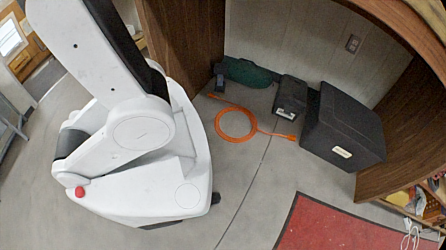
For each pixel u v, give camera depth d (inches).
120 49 7.05
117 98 9.07
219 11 30.68
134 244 19.96
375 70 21.18
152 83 11.56
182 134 20.45
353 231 17.86
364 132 19.57
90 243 18.12
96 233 19.84
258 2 28.08
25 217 15.03
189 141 19.82
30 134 33.86
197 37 29.09
